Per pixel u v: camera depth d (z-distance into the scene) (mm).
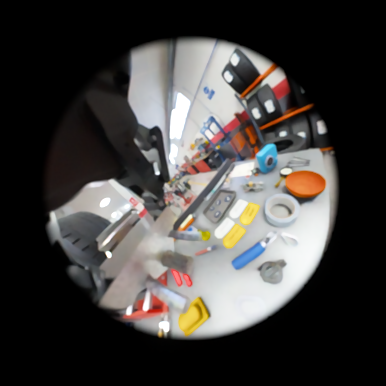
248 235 188
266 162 237
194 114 1891
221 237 266
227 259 178
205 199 550
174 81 1014
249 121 1043
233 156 2355
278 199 152
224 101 1018
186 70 658
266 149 225
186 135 3288
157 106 1771
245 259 125
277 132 565
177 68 647
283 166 199
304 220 68
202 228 393
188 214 584
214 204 468
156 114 2108
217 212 391
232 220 288
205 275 173
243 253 146
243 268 122
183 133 3290
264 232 151
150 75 652
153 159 56
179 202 3861
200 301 94
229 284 108
